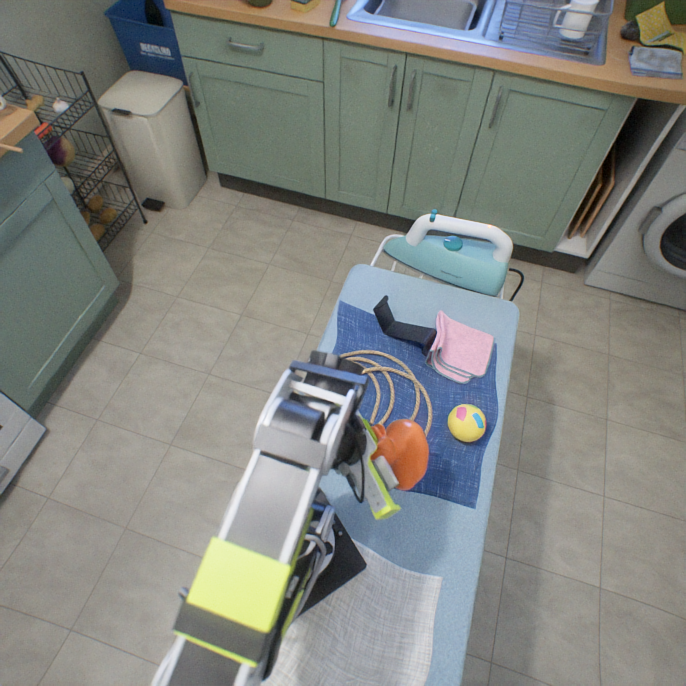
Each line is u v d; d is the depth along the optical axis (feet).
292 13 5.438
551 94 5.195
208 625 1.216
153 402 6.048
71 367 6.274
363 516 2.584
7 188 4.412
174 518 5.306
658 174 5.518
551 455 5.803
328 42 5.493
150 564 5.046
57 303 5.454
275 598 1.244
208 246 7.494
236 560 1.283
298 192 7.777
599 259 6.784
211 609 1.238
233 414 5.985
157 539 5.183
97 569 5.003
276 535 1.315
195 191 8.039
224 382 6.222
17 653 4.628
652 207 5.867
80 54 7.067
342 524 2.509
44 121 6.782
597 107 5.151
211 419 5.943
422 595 2.385
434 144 6.151
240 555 1.288
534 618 4.861
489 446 2.814
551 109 5.349
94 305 6.041
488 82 5.305
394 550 2.497
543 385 6.315
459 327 3.228
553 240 6.738
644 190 5.767
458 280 3.464
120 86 6.739
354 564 2.408
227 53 5.981
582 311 6.987
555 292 7.165
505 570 5.103
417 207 7.039
